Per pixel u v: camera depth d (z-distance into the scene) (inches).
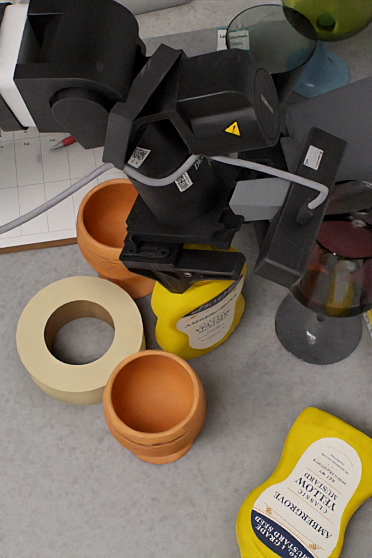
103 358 32.47
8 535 31.60
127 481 32.33
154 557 31.12
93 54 20.07
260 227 34.58
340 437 30.55
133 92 20.68
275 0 44.88
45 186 37.86
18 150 38.73
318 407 33.35
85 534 31.53
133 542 31.36
